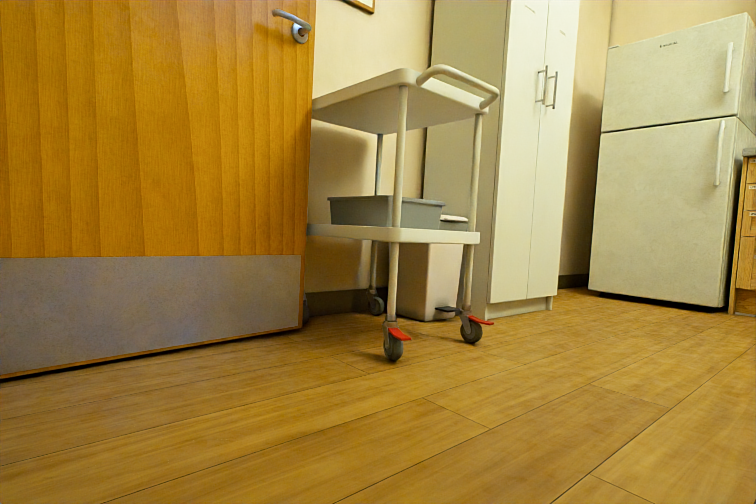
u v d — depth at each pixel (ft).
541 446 2.516
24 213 3.032
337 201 4.993
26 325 3.083
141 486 1.952
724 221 7.659
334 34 5.665
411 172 6.801
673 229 8.216
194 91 3.828
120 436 2.381
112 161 3.400
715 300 7.739
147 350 3.697
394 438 2.511
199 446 2.314
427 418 2.802
